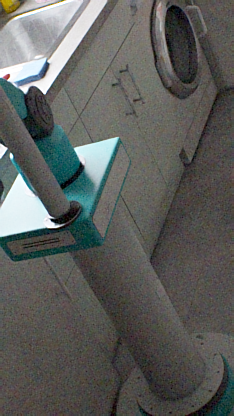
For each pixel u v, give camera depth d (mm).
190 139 3191
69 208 1486
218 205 2856
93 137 2380
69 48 2296
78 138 2295
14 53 2817
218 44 3436
